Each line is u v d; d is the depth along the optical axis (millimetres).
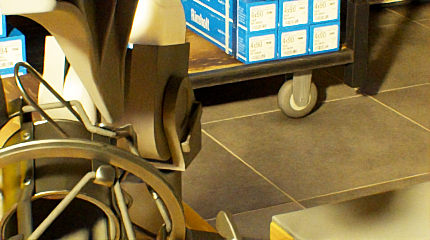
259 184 2831
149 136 702
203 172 2893
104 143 549
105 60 545
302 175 2877
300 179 2856
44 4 455
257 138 3083
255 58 3038
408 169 2909
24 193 559
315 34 3086
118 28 554
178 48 729
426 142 3060
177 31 724
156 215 753
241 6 3002
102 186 577
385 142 3060
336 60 3116
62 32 499
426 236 806
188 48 749
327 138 3084
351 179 2856
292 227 818
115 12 553
